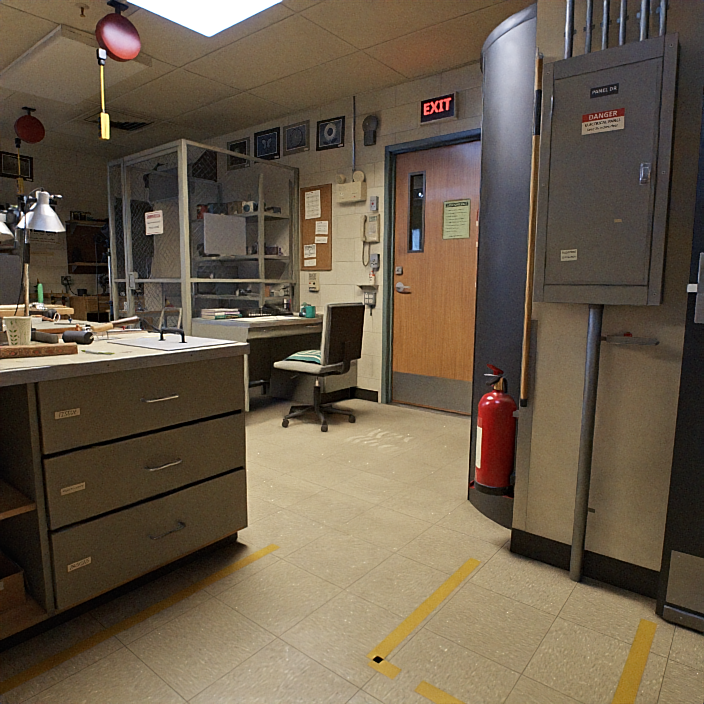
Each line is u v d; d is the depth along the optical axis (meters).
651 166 1.445
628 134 1.473
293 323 3.798
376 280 4.289
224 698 1.230
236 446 1.876
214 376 1.771
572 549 1.737
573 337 1.721
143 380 1.562
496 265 2.099
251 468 2.803
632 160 1.473
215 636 1.453
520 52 1.912
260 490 2.505
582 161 1.559
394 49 3.373
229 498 1.871
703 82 1.421
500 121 2.032
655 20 1.477
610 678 1.296
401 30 3.114
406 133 3.969
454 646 1.421
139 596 1.635
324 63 3.592
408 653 1.393
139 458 1.573
